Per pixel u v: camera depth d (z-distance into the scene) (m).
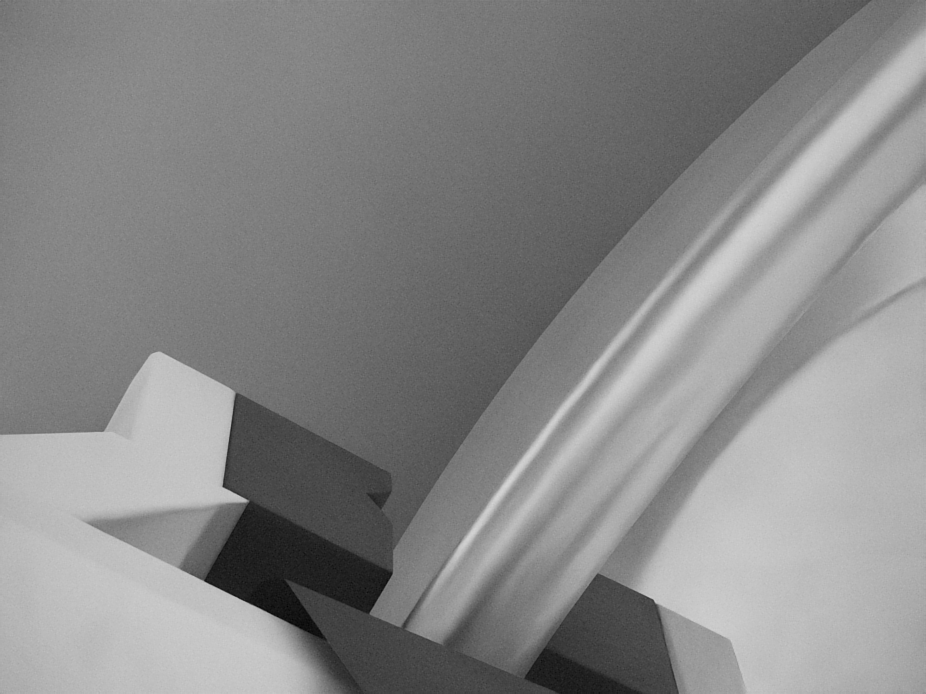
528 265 0.257
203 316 0.246
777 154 0.117
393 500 0.259
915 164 0.117
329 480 0.133
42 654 0.078
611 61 0.253
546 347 0.161
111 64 0.236
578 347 0.148
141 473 0.119
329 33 0.242
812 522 0.276
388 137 0.247
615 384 0.115
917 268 0.269
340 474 0.135
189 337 0.246
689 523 0.271
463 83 0.248
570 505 0.115
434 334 0.255
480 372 0.258
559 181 0.255
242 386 0.250
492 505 0.117
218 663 0.084
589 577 0.118
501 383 0.259
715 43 0.256
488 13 0.247
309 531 0.125
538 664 0.128
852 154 0.115
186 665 0.083
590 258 0.259
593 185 0.256
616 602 0.139
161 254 0.243
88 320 0.242
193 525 0.120
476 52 0.248
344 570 0.126
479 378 0.258
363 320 0.252
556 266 0.258
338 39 0.243
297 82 0.243
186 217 0.243
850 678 0.284
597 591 0.139
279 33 0.241
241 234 0.245
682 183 0.163
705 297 0.115
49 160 0.237
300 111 0.244
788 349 0.265
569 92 0.253
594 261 0.259
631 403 0.115
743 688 0.137
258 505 0.125
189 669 0.083
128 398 0.136
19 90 0.234
